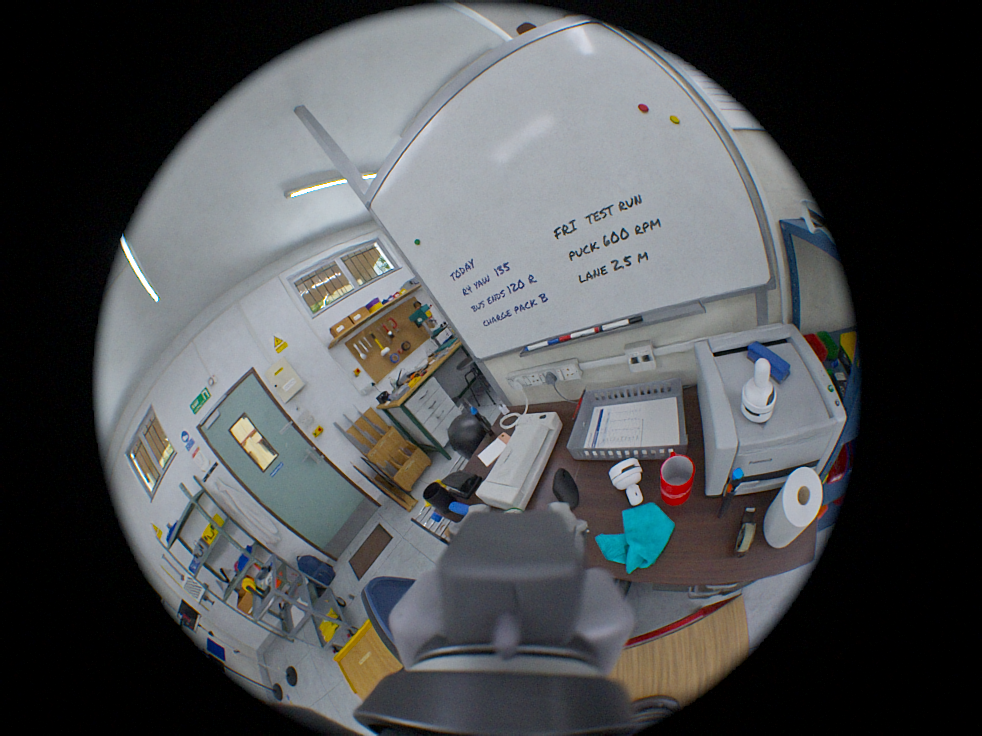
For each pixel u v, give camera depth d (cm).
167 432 77.0
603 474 55.3
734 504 23.5
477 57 45.9
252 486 143.8
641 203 34.9
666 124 15.2
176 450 83.2
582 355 75.4
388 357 271.6
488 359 98.8
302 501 178.1
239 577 78.7
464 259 72.9
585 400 76.7
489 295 78.1
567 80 17.6
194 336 110.2
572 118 26.9
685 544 26.7
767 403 17.4
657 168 26.0
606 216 42.3
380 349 265.5
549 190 44.9
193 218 38.7
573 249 53.2
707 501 29.6
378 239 281.3
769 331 23.8
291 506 168.4
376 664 60.7
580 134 29.6
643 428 57.1
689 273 38.2
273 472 163.8
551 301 67.5
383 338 269.6
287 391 181.1
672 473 39.7
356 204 203.7
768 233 14.6
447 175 53.1
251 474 146.2
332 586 149.3
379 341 265.7
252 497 140.4
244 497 132.3
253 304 163.1
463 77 24.7
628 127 21.9
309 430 199.0
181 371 98.3
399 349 278.4
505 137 38.0
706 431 35.4
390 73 43.9
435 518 93.5
